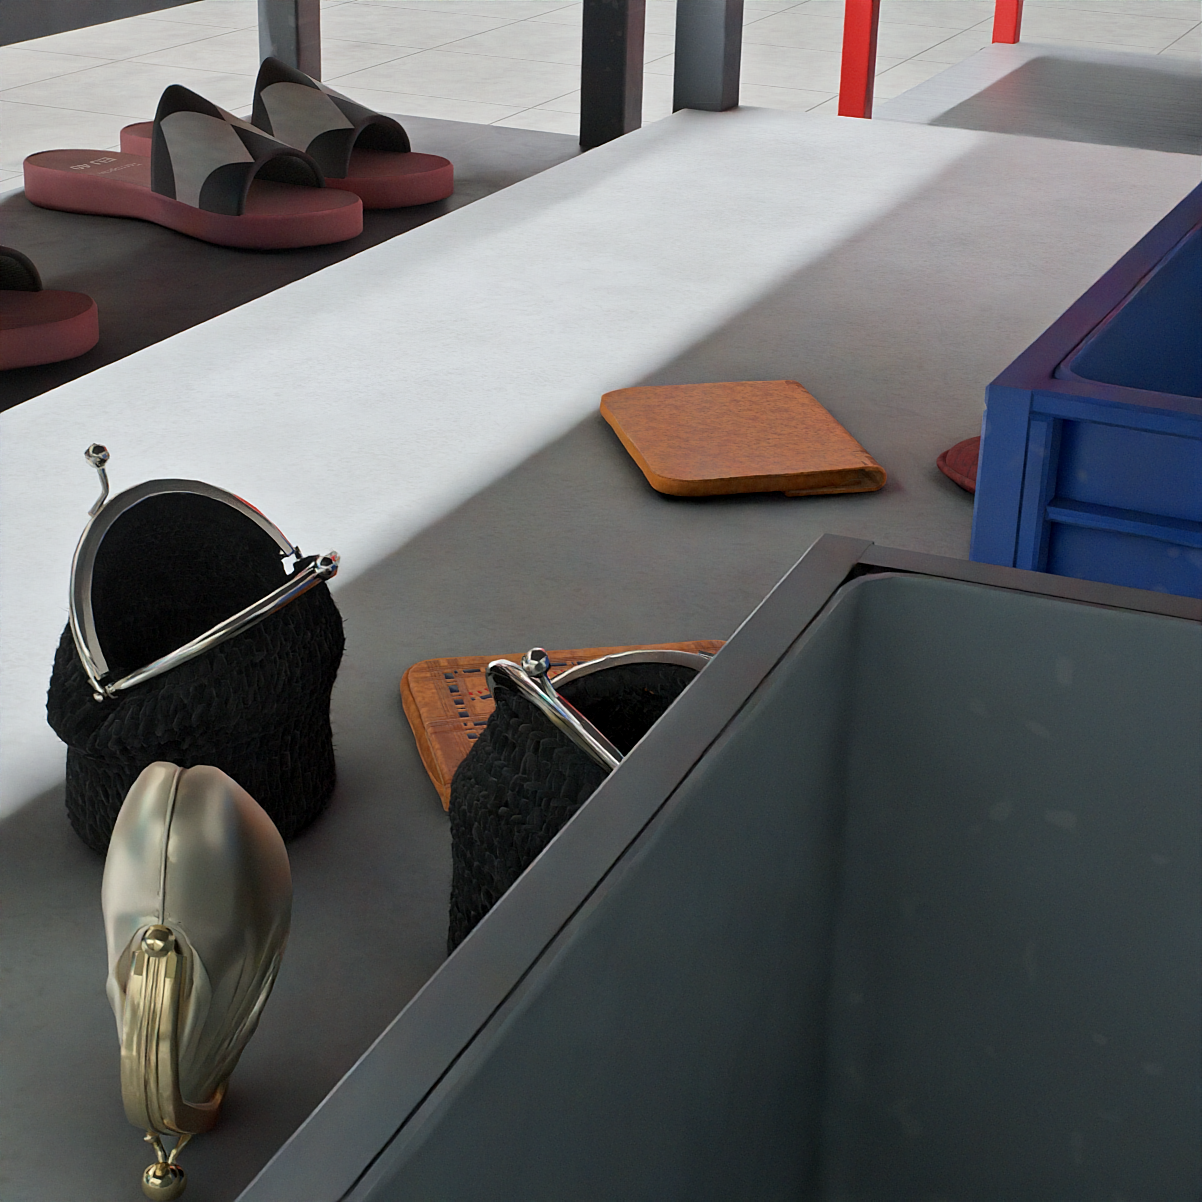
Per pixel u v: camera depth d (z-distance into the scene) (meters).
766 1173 0.425
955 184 1.487
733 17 1.674
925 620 0.419
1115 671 0.409
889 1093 0.459
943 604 0.417
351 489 0.935
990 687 0.419
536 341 1.135
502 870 0.548
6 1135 0.534
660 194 1.437
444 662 0.763
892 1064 0.457
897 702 0.427
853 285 1.250
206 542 0.676
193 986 0.482
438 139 1.856
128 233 1.548
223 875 0.486
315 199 1.551
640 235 1.339
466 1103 0.271
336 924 0.624
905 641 0.422
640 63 1.838
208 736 0.625
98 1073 0.558
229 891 0.488
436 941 0.618
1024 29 3.477
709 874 0.353
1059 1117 0.446
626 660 0.592
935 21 3.524
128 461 0.959
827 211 1.407
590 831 0.326
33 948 0.609
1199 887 0.418
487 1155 0.281
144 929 0.481
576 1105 0.310
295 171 1.588
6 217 1.578
